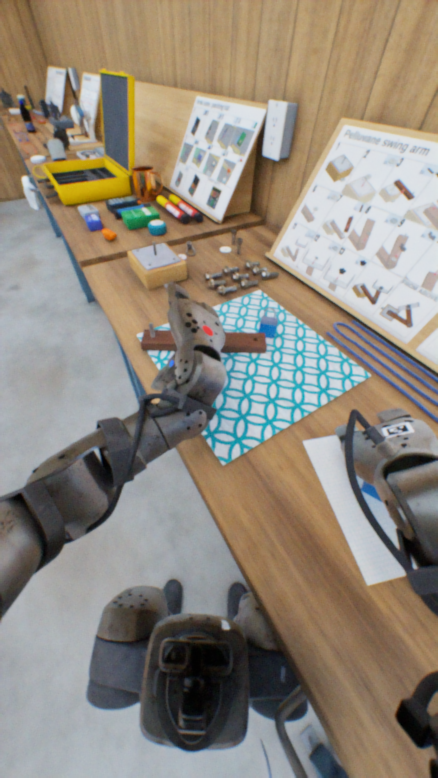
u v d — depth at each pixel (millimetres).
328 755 714
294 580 304
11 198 3573
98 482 264
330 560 317
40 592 984
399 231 540
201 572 1026
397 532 220
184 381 307
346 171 613
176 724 276
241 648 351
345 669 260
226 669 297
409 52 508
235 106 862
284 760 754
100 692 370
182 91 1075
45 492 231
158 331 534
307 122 726
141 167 1055
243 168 852
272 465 390
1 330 1907
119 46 1453
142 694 326
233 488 368
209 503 356
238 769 744
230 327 581
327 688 253
